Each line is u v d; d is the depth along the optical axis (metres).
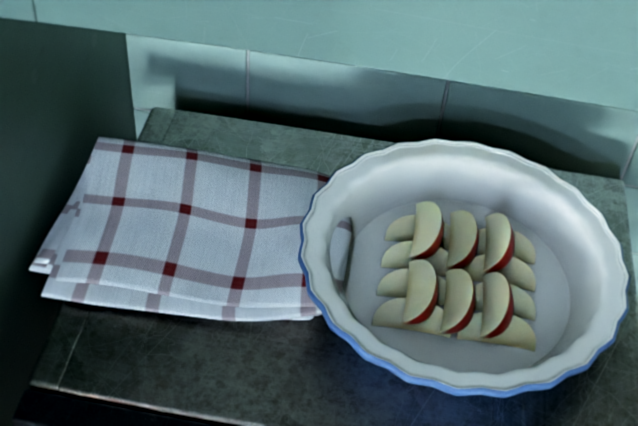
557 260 0.735
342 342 0.670
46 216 0.742
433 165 0.763
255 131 0.830
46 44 0.680
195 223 0.724
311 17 0.444
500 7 0.422
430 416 0.630
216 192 0.744
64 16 0.465
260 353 0.658
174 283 0.683
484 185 0.767
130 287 0.677
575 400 0.647
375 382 0.647
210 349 0.657
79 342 0.652
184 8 0.451
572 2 0.414
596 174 0.911
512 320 0.671
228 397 0.630
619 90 0.445
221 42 0.463
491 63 0.447
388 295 0.696
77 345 0.650
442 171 0.766
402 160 0.755
